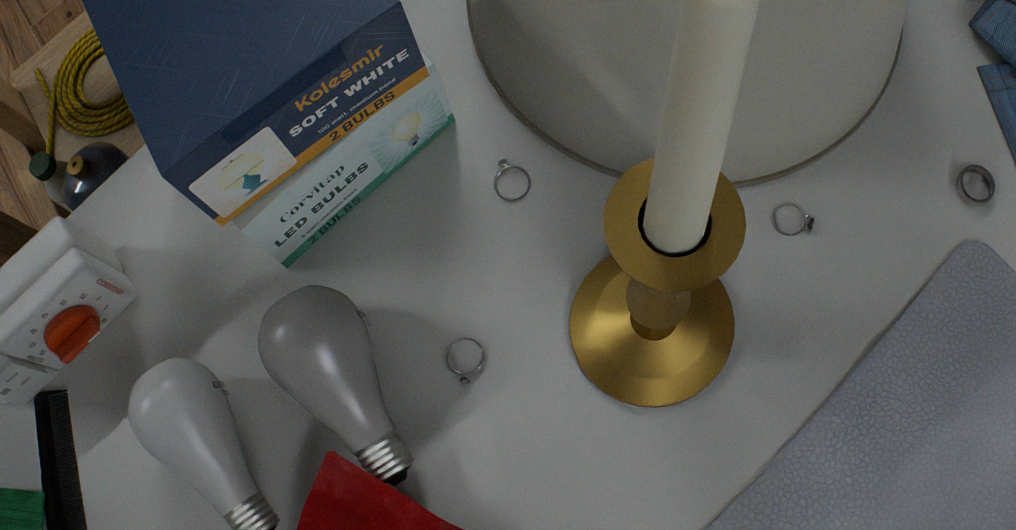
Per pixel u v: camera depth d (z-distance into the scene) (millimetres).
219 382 415
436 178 476
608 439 431
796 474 421
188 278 458
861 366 438
